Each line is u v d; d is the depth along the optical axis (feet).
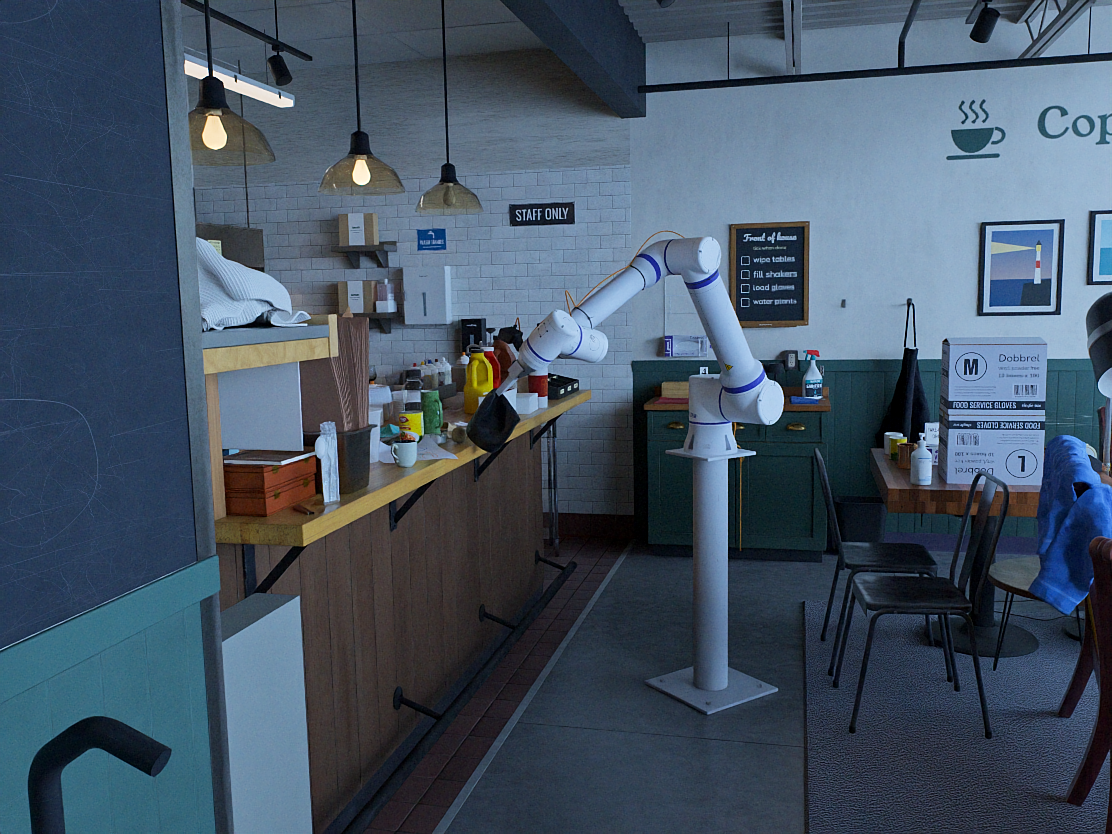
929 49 17.729
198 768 4.942
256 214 21.258
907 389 17.926
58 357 3.983
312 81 20.581
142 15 4.470
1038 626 14.377
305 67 20.506
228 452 8.012
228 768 5.194
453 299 20.442
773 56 18.370
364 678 9.458
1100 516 8.804
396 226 20.538
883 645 13.736
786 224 18.632
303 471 7.308
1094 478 8.963
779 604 15.754
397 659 10.237
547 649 13.960
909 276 18.286
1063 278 17.676
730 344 10.984
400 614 10.303
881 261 18.369
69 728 3.110
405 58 19.926
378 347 20.972
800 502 17.903
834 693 12.133
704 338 19.075
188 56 15.130
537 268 19.937
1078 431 17.930
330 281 21.048
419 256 20.500
